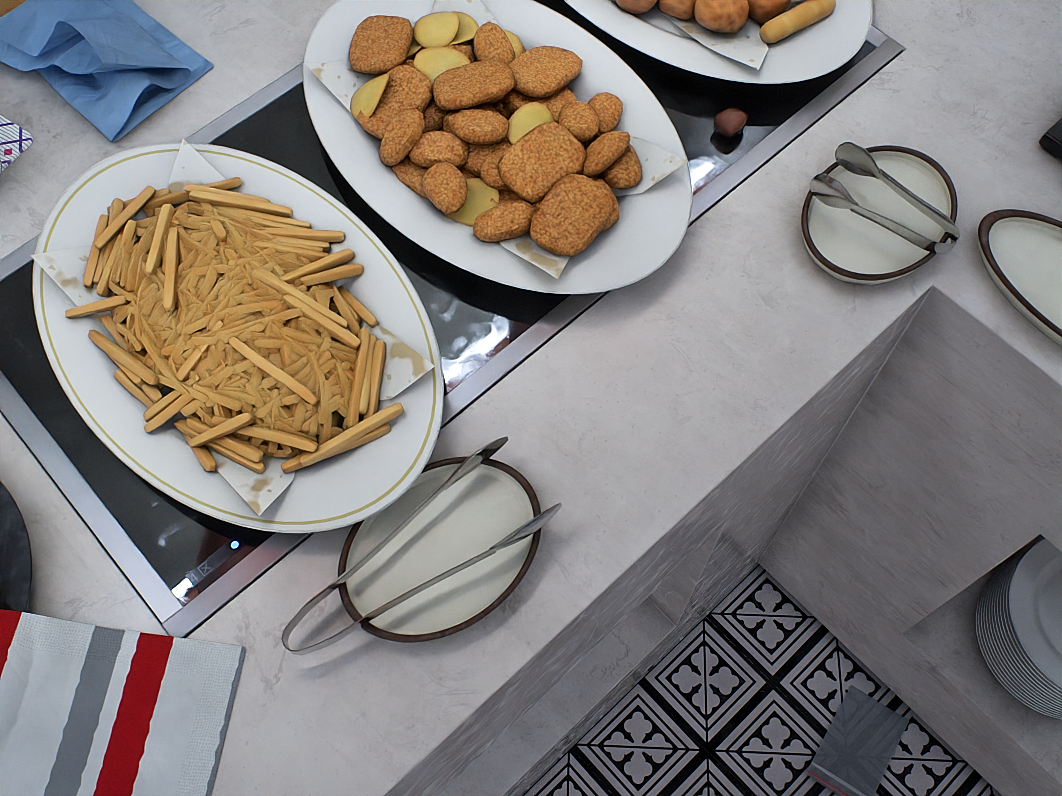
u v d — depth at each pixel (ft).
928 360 3.206
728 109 3.163
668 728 5.268
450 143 3.031
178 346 2.704
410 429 2.691
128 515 2.695
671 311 2.936
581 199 2.913
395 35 3.224
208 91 3.321
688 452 2.746
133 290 2.813
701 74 3.318
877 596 4.601
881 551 4.288
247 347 2.677
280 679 2.504
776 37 3.233
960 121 3.217
